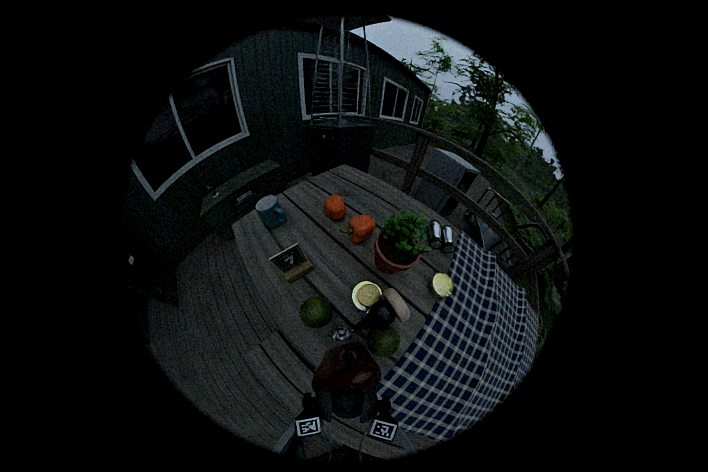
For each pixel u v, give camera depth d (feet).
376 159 8.507
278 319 0.853
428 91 7.340
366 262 1.185
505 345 0.447
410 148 12.083
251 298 2.962
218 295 2.799
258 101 2.489
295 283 1.046
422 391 0.462
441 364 0.587
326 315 0.739
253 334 2.374
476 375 0.368
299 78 2.595
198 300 2.494
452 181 3.192
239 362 1.775
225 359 1.683
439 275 0.986
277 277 1.065
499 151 18.450
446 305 0.905
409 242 0.978
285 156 5.216
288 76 2.275
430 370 0.575
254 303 2.906
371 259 1.204
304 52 1.528
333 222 1.454
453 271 1.104
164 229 2.022
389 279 1.091
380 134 8.809
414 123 10.880
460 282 1.025
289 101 3.271
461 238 1.372
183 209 2.617
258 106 2.655
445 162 3.157
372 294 0.909
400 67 3.851
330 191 1.800
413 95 7.099
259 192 3.966
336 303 0.967
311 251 1.236
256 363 1.110
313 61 3.517
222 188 3.296
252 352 1.206
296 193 1.773
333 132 2.470
